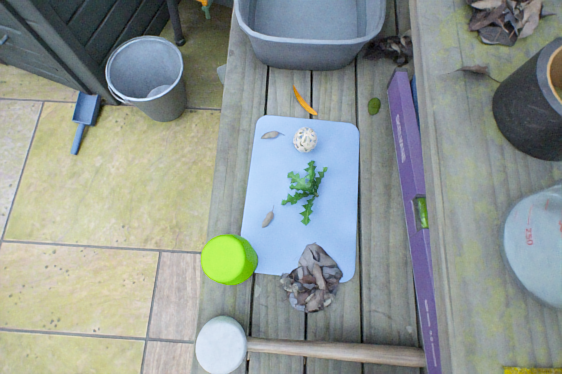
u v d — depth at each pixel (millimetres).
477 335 241
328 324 520
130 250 1171
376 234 563
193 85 1378
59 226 1198
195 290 1128
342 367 502
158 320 1100
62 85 1381
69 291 1130
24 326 1096
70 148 1292
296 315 525
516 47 318
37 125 1330
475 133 290
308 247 551
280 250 553
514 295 249
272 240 558
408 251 554
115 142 1300
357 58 675
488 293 250
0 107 1350
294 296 529
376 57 668
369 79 658
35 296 1126
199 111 1340
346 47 574
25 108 1349
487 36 317
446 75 309
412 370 500
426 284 438
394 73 609
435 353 405
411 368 501
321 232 562
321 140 614
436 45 319
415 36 334
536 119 255
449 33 324
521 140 276
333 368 502
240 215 575
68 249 1174
